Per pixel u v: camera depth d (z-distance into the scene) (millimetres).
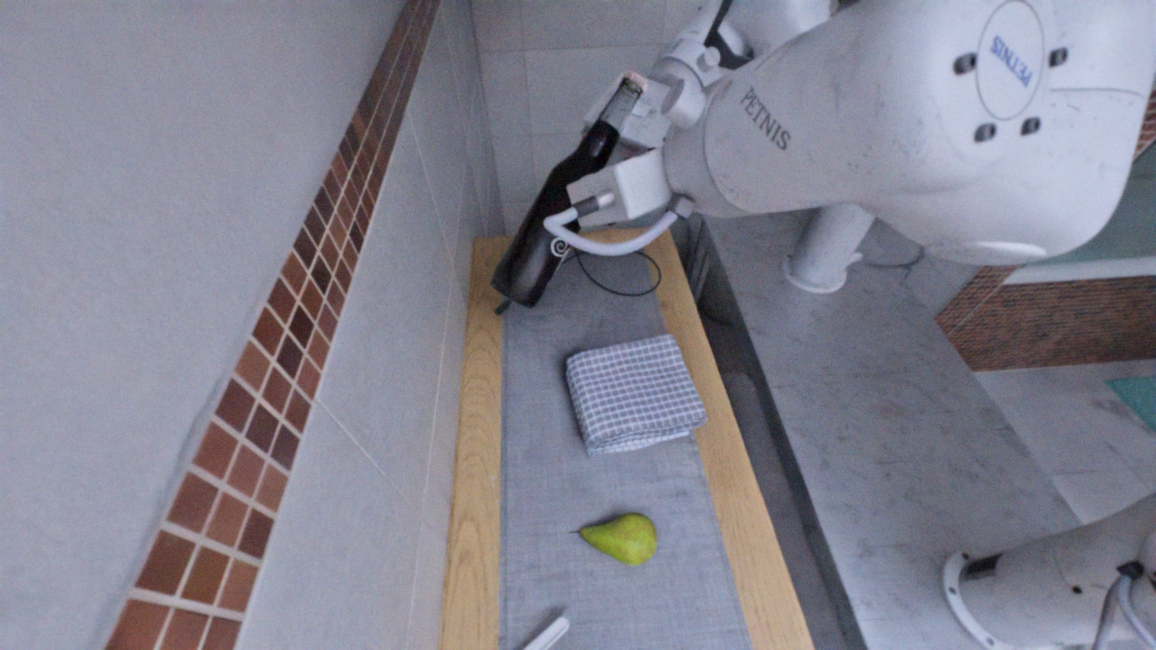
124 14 176
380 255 410
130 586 156
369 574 341
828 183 181
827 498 641
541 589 534
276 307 248
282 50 286
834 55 158
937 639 536
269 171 263
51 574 138
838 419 718
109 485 157
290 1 299
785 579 537
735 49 495
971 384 755
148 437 174
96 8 164
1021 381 1740
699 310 1996
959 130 141
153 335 179
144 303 176
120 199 169
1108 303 1460
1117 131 166
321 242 305
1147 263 1332
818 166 177
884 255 957
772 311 864
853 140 158
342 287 330
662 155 266
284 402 249
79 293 152
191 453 193
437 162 666
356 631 314
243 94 244
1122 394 1687
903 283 905
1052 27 147
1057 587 443
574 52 1303
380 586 360
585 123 524
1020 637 500
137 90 179
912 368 777
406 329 470
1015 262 201
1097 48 162
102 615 152
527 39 1269
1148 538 364
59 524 141
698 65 477
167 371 184
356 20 411
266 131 263
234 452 210
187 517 180
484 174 1223
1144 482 1489
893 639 536
